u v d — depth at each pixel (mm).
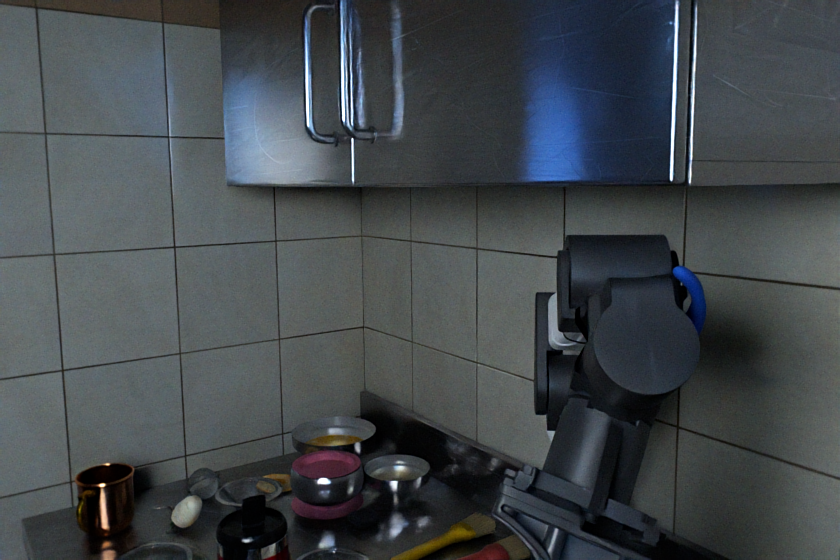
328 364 1518
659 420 931
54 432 1222
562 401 695
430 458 1331
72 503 1251
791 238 768
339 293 1517
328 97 891
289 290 1450
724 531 863
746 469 833
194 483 1226
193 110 1305
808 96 576
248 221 1385
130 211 1259
